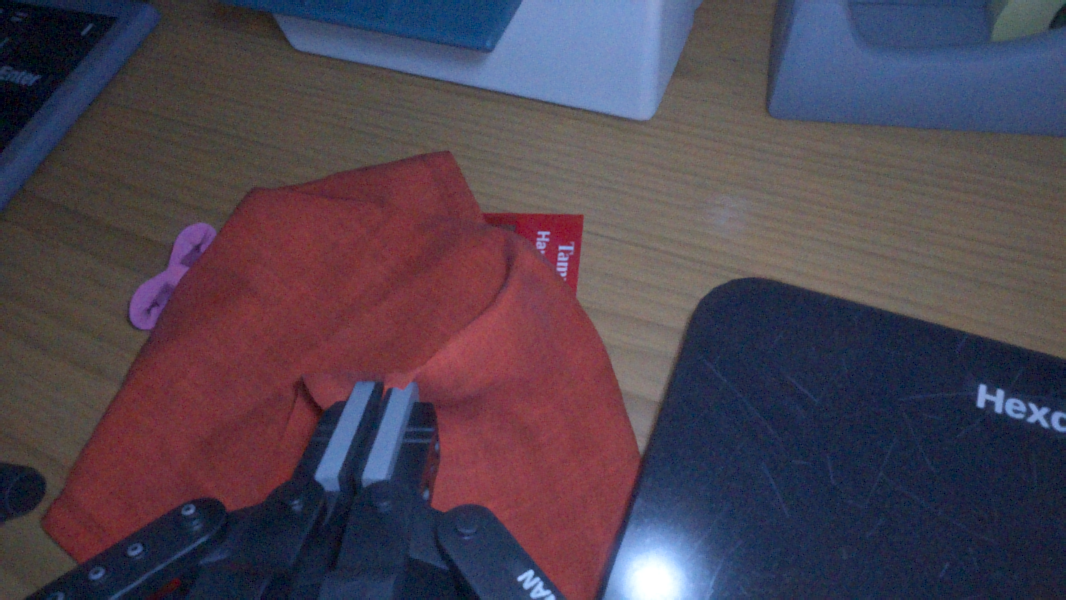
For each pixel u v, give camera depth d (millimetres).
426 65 280
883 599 154
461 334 169
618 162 256
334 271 235
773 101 244
